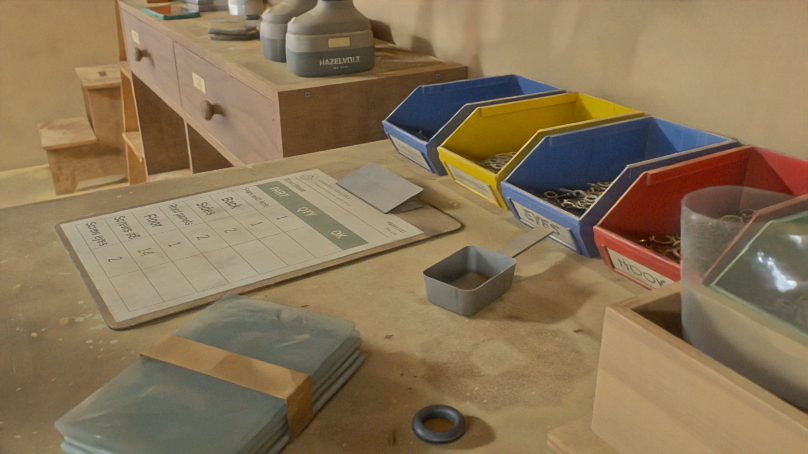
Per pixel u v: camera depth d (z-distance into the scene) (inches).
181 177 32.04
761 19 25.37
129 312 21.25
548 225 25.34
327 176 31.55
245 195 29.61
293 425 16.10
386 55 44.51
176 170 79.68
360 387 18.11
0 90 129.33
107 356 19.47
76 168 122.44
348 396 17.79
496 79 36.22
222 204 28.75
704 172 24.95
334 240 25.61
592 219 23.78
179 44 53.11
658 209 24.34
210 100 48.48
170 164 79.22
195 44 48.84
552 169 27.71
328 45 38.64
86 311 21.62
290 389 15.93
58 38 130.98
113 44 135.85
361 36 39.35
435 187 30.57
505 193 26.76
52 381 18.47
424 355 19.35
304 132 37.90
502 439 16.32
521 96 32.44
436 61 42.71
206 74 47.96
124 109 115.62
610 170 29.37
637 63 30.65
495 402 17.51
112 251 24.98
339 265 24.06
